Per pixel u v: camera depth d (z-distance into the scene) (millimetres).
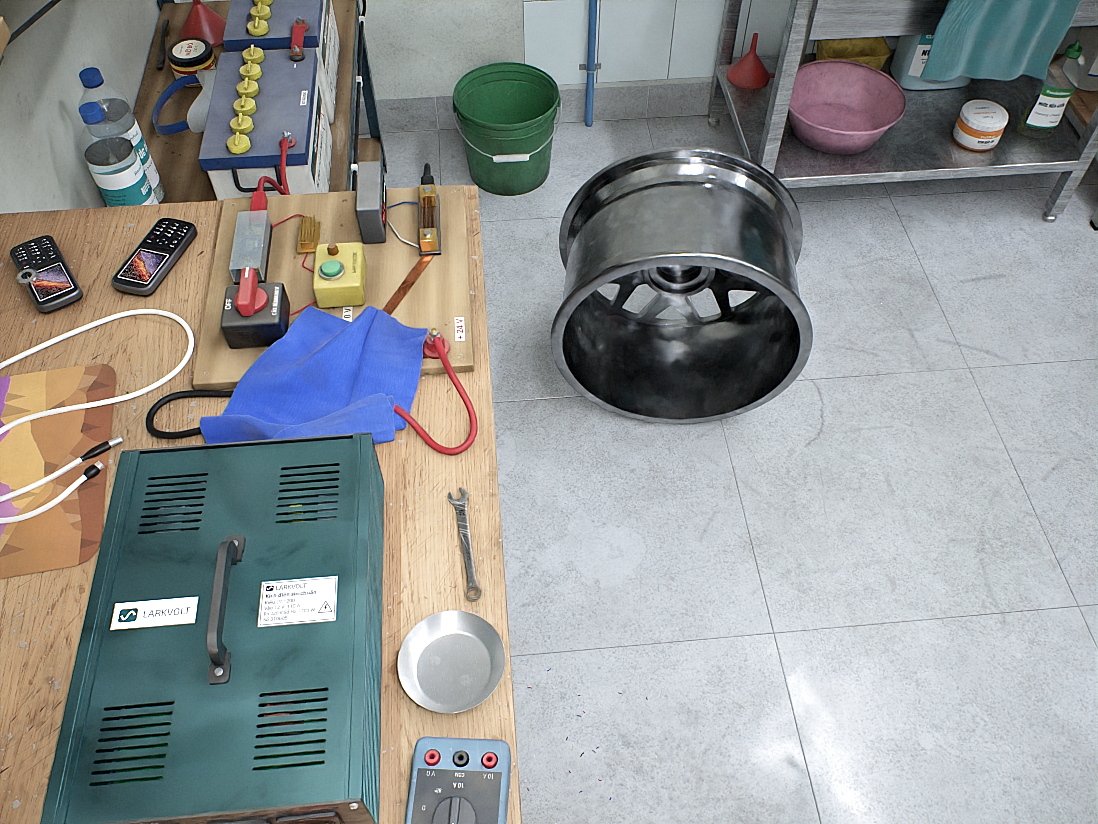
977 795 1631
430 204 1311
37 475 1086
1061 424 2106
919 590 1862
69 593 999
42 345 1198
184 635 861
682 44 2584
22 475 1086
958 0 1859
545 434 2085
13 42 1487
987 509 1973
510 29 2503
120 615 872
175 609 876
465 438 1121
